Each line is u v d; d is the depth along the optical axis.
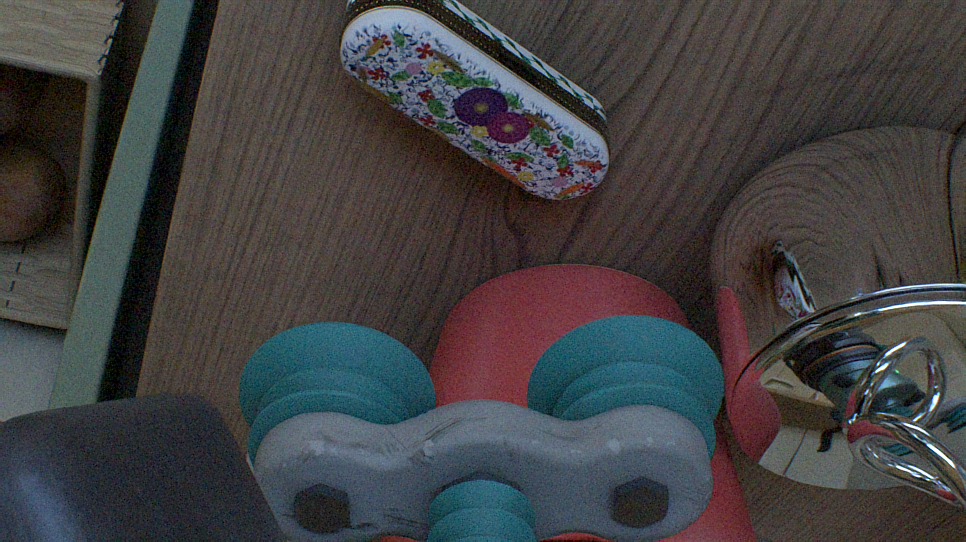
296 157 0.337
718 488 0.325
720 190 0.344
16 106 0.796
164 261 0.378
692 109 0.320
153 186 0.791
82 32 0.742
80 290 0.623
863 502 0.485
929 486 0.312
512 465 0.187
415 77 0.288
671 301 0.375
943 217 0.295
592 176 0.313
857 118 0.321
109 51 0.758
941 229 0.292
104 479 0.059
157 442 0.066
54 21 0.741
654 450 0.186
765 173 0.327
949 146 0.311
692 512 0.193
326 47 0.306
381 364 0.205
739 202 0.331
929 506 0.488
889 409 0.306
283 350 0.205
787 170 0.320
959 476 0.282
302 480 0.190
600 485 0.190
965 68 0.306
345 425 0.191
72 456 0.057
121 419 0.064
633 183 0.343
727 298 0.326
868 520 0.497
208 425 0.074
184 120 1.147
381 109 0.323
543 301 0.356
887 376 0.296
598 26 0.299
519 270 0.370
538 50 0.306
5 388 0.917
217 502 0.069
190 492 0.067
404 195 0.348
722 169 0.338
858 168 0.308
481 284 0.377
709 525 0.311
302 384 0.200
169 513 0.063
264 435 0.198
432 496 0.191
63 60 0.722
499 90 0.292
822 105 0.318
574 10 0.296
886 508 0.489
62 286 0.939
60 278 0.942
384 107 0.322
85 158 0.775
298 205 0.353
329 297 0.386
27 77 0.792
